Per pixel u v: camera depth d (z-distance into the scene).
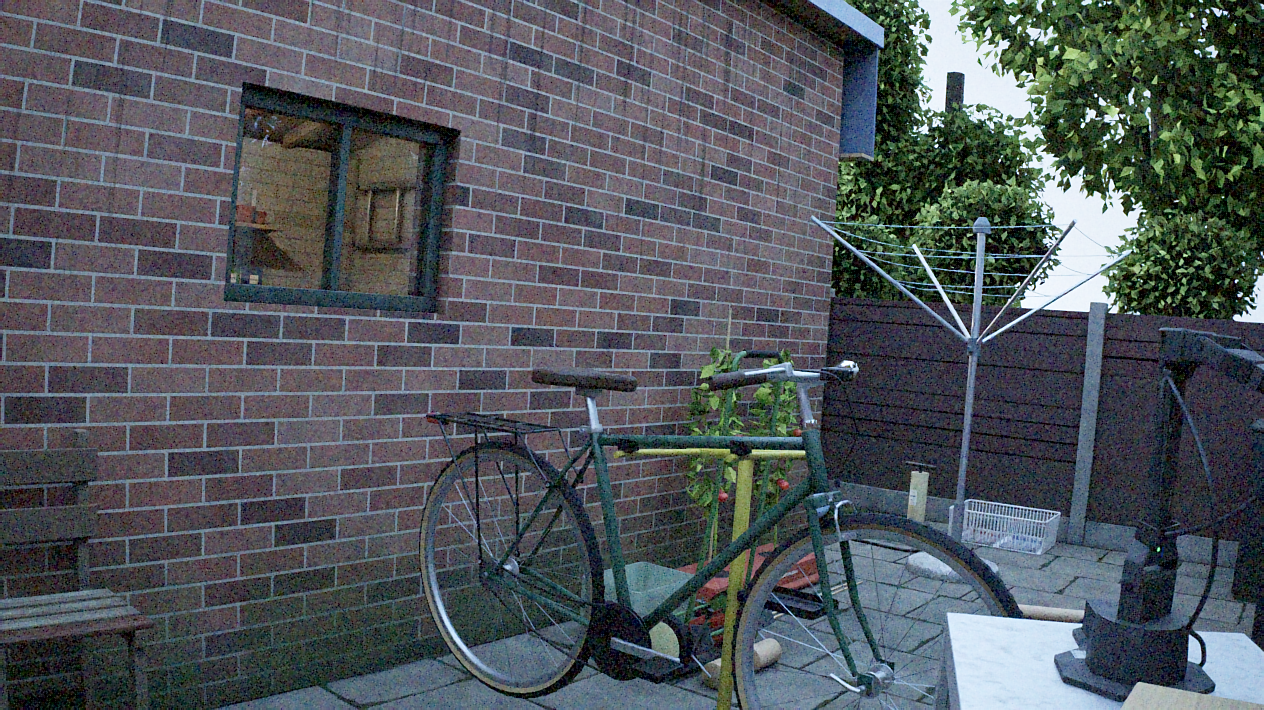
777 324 4.753
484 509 3.330
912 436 6.306
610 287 3.763
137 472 2.352
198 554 2.500
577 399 3.663
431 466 3.134
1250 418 4.952
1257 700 1.018
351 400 2.874
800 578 4.371
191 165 2.413
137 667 1.943
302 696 2.714
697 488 4.039
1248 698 1.027
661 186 3.964
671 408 4.126
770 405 4.758
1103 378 5.521
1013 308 5.894
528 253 3.408
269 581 2.681
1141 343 5.379
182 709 2.465
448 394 3.171
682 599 2.185
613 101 3.697
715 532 4.083
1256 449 4.256
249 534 2.624
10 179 2.038
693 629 3.120
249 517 2.622
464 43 3.104
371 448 2.943
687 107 4.064
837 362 6.671
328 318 2.791
